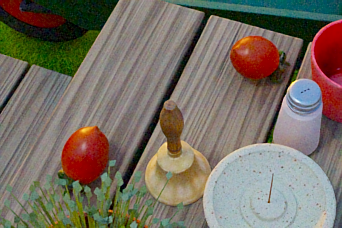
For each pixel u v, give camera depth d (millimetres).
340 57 805
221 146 789
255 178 708
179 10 912
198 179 746
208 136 798
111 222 576
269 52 791
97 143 731
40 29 1817
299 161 700
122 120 818
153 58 869
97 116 824
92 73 863
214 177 694
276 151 707
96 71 864
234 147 787
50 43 1869
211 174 697
